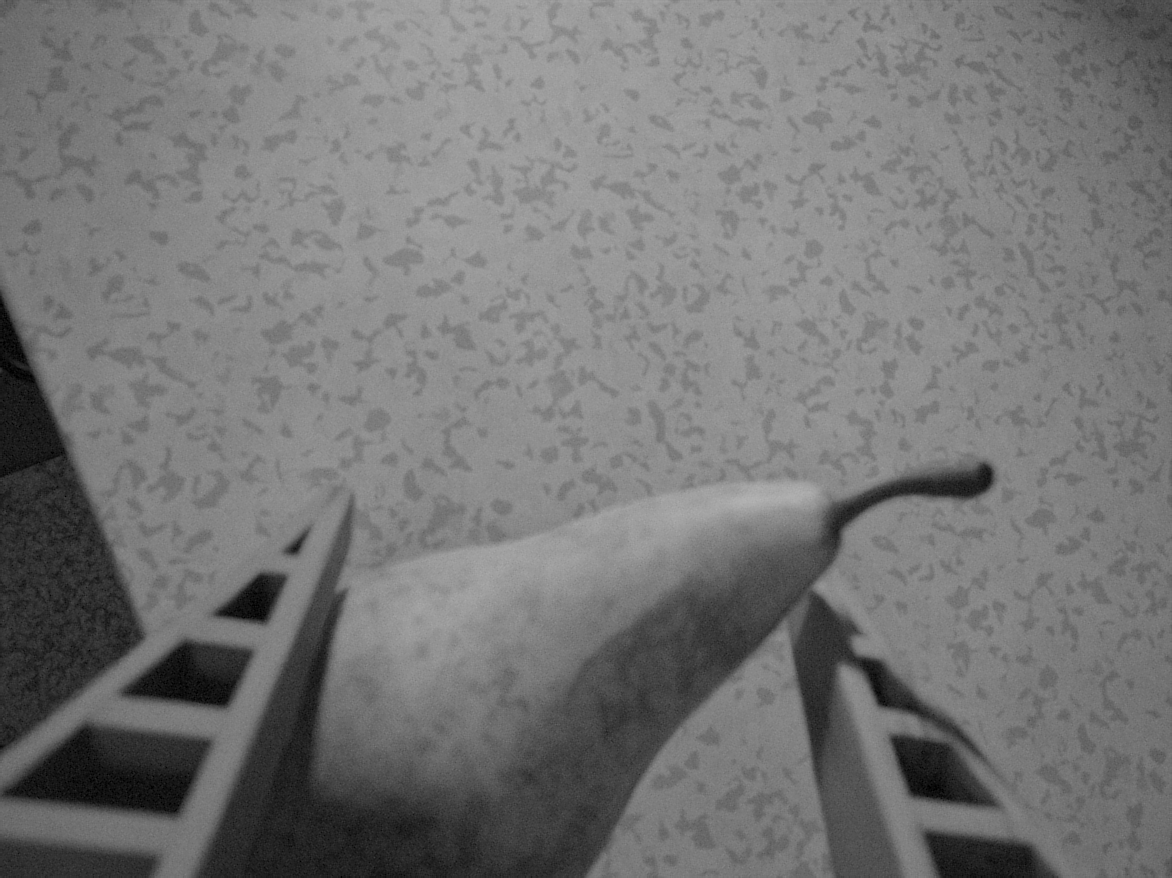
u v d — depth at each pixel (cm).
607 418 23.3
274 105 23.4
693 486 23.4
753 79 27.0
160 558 20.1
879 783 10.8
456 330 23.0
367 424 21.9
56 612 98.7
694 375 24.2
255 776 10.2
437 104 24.4
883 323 25.9
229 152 22.8
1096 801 23.8
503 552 14.1
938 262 26.9
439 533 21.6
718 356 24.5
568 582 12.9
